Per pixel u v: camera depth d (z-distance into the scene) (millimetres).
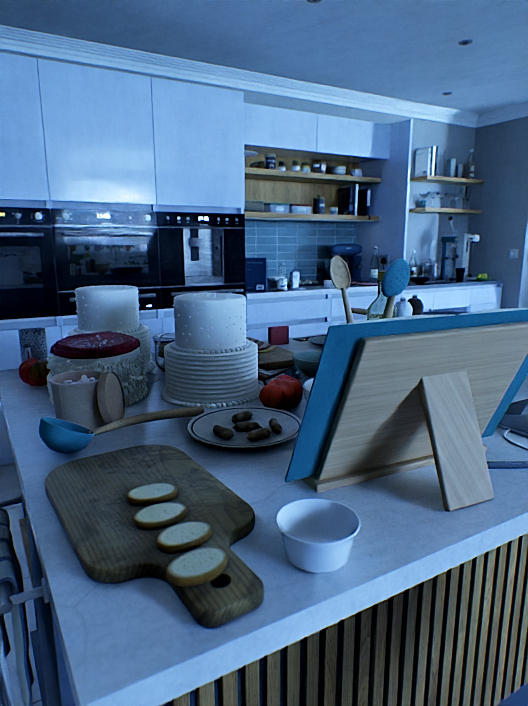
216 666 429
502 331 666
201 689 806
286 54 3350
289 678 902
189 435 894
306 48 3248
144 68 3422
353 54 3354
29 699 733
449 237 4934
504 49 3274
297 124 3670
